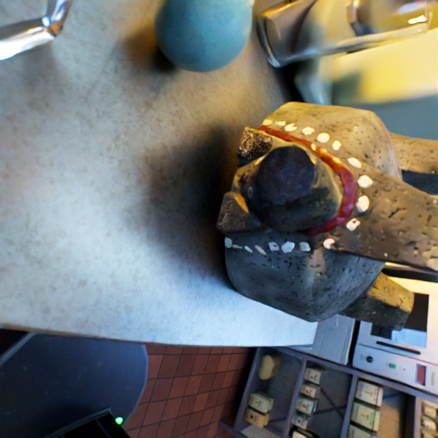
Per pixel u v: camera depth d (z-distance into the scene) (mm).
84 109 112
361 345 1391
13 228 91
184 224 171
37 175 98
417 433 1145
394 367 1233
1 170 86
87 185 117
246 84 224
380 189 118
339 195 129
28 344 590
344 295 160
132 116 134
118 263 133
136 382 880
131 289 140
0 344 596
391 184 116
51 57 96
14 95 87
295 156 119
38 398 606
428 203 104
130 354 860
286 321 330
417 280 1470
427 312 1257
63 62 101
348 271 144
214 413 1722
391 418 1503
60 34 93
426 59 244
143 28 132
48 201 102
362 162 127
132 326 140
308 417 1587
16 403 564
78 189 113
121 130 129
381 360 1290
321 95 287
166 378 1330
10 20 84
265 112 254
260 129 170
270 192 125
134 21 127
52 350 641
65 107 104
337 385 1791
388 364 1261
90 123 115
